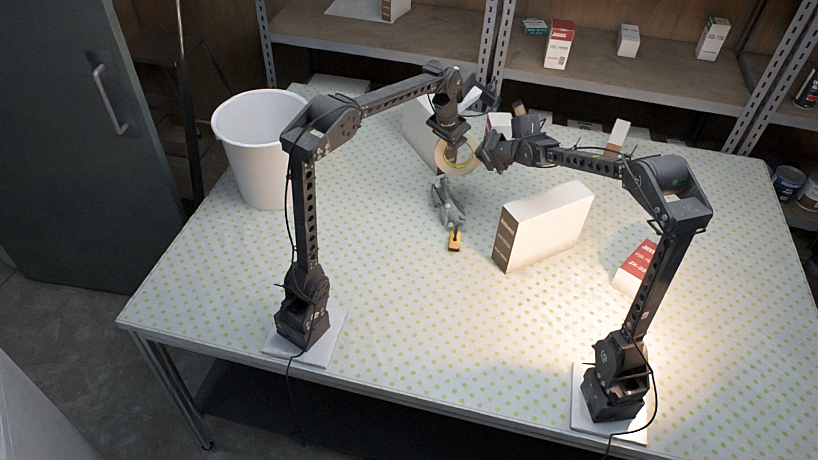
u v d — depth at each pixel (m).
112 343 2.183
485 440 1.705
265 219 1.571
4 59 1.530
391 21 2.166
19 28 1.446
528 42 2.073
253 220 1.567
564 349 1.287
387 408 1.773
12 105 1.653
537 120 1.304
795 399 1.205
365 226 1.560
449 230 1.557
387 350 1.275
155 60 2.249
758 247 1.537
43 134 1.722
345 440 1.695
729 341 1.312
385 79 2.623
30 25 1.434
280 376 1.845
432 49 2.014
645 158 0.903
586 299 1.394
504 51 1.888
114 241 2.075
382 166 1.752
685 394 1.210
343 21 2.162
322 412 1.758
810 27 1.573
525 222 1.313
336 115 0.958
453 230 1.557
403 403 1.251
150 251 2.082
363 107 1.035
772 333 1.330
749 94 1.852
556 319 1.348
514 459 1.664
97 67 1.470
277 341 1.271
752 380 1.238
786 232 1.583
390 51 2.009
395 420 1.745
